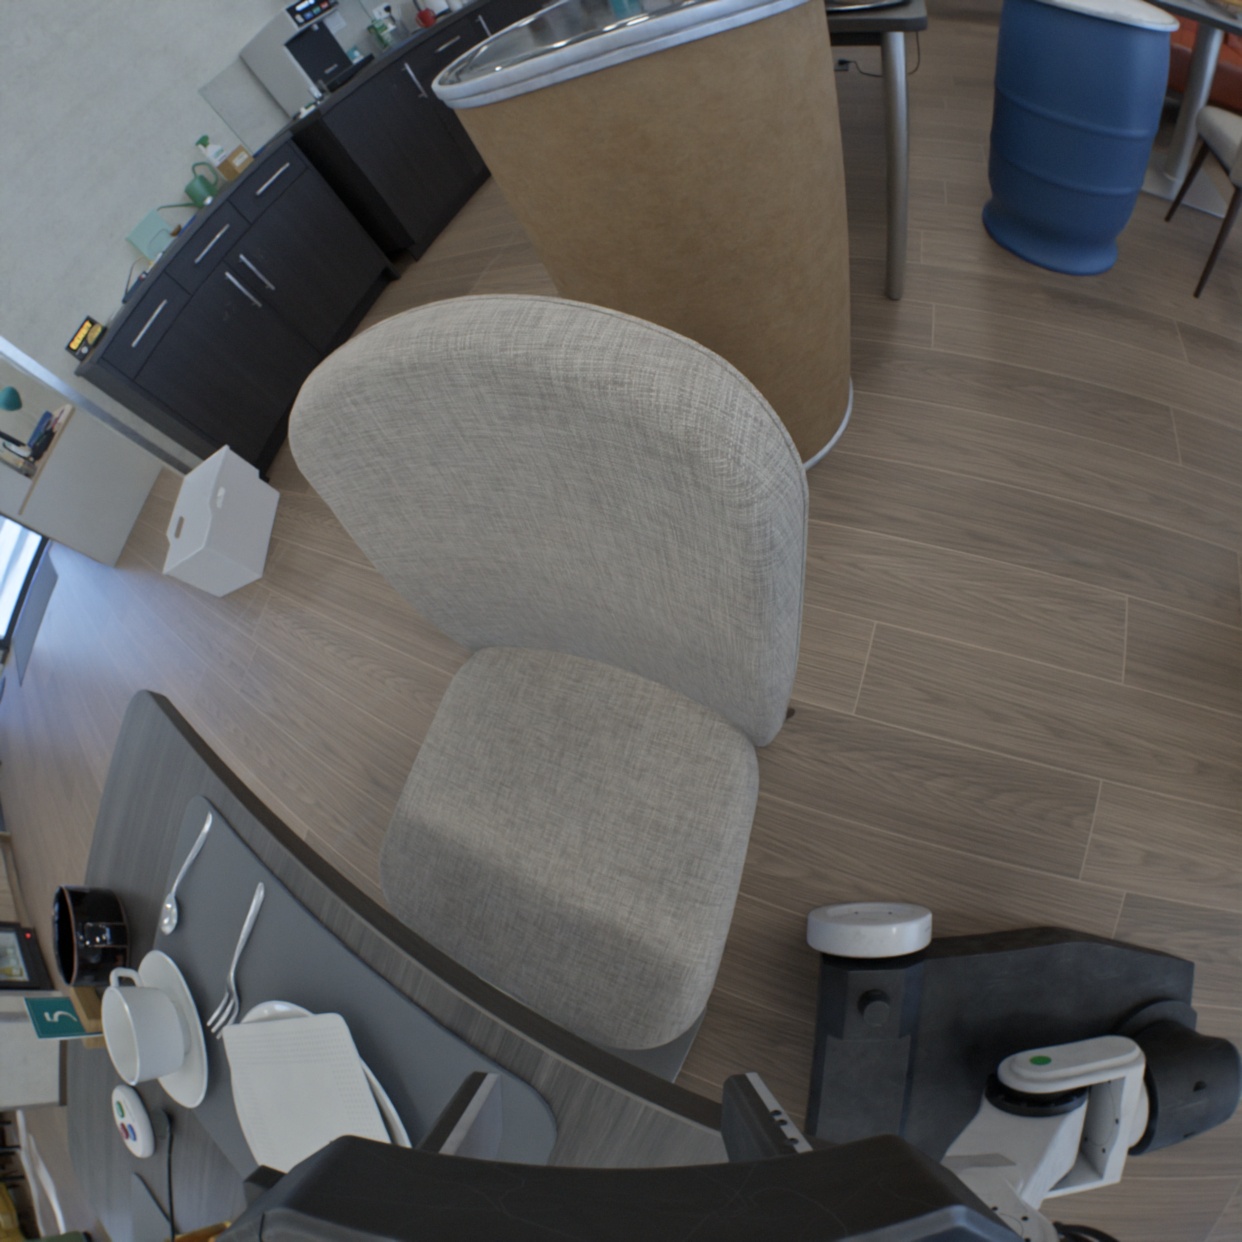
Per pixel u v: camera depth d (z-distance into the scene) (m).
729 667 0.403
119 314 1.185
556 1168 0.053
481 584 0.519
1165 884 0.566
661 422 0.244
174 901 0.324
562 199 0.580
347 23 1.666
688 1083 0.744
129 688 1.892
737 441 0.240
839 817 0.851
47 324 1.178
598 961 0.477
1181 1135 0.216
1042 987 0.499
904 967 0.568
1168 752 0.645
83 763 1.912
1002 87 0.767
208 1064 0.269
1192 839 0.569
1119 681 0.730
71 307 1.243
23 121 0.724
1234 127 0.491
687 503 0.283
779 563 0.291
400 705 1.262
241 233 1.466
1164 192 0.977
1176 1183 0.278
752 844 0.886
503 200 2.181
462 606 0.573
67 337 1.272
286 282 1.715
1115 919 0.588
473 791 0.593
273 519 1.795
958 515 0.958
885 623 0.943
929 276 1.190
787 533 0.278
